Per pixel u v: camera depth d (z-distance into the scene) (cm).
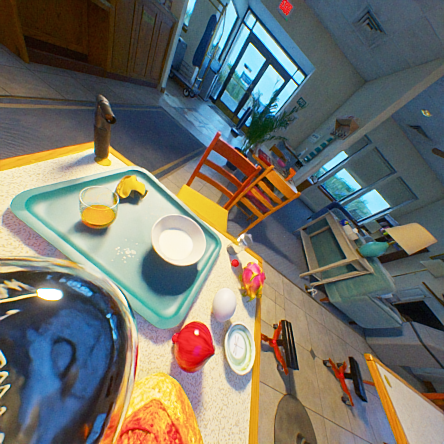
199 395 27.0
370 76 296.9
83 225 30.9
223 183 240.6
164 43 247.3
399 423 54.7
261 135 230.0
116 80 223.6
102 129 37.1
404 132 347.1
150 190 46.8
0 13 121.4
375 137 370.3
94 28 178.2
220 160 288.1
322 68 328.9
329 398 129.1
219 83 564.5
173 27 241.5
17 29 124.8
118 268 30.3
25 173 30.3
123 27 185.7
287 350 105.1
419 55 196.1
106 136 38.8
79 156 39.4
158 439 16.6
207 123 375.5
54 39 164.0
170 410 18.7
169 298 32.7
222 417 27.1
